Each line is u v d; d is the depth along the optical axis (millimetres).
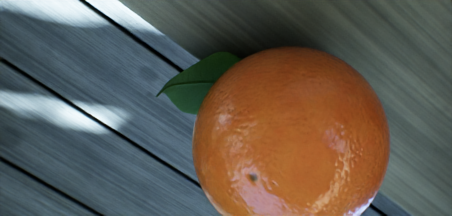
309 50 341
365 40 381
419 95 404
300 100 318
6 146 1375
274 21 368
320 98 319
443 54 393
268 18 367
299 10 367
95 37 1289
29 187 1429
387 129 339
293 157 315
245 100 323
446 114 413
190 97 374
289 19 369
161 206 1499
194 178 1475
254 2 362
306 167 316
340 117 319
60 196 1451
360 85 333
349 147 319
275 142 315
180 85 362
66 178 1430
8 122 1350
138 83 1348
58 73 1314
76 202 1470
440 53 392
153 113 1385
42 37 1275
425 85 401
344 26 376
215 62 366
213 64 366
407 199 441
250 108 321
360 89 331
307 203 319
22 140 1373
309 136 314
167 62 1339
